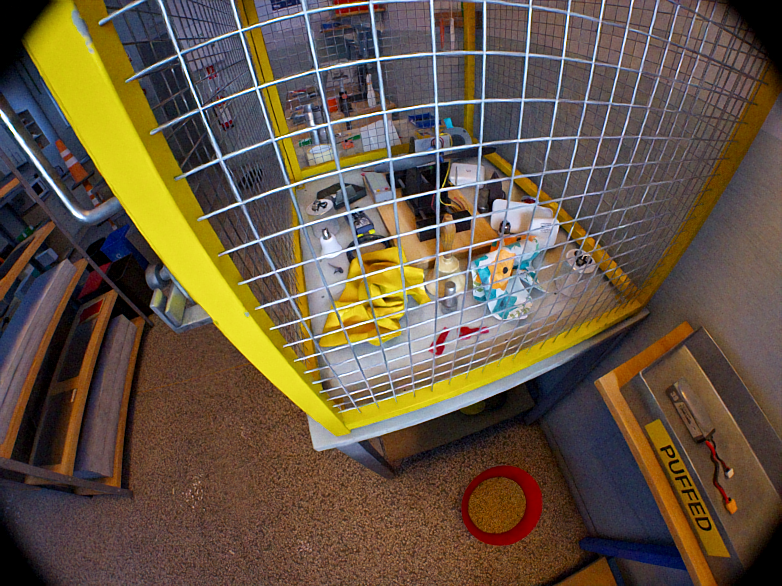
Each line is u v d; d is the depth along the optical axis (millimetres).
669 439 254
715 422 276
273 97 657
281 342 229
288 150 793
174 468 1110
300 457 1158
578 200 632
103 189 3429
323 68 97
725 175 219
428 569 827
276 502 1030
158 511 961
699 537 187
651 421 288
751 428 233
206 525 944
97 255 1792
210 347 1562
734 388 268
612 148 467
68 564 689
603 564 594
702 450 259
